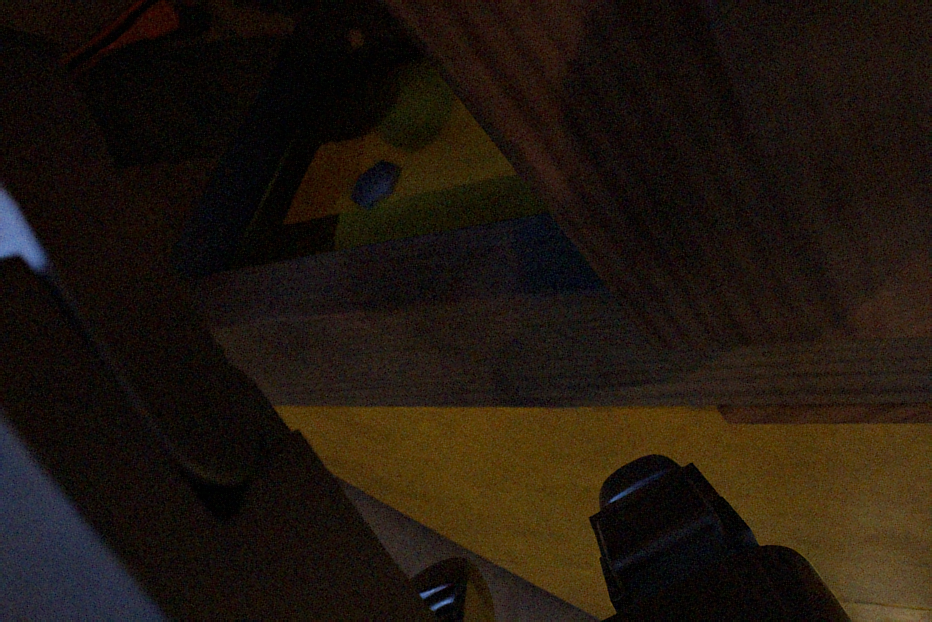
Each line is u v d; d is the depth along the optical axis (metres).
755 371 0.258
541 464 0.660
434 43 0.140
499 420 0.589
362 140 0.902
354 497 1.113
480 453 0.677
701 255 0.177
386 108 0.912
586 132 0.151
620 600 0.121
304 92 1.081
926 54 0.112
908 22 0.108
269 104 1.027
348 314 0.307
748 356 0.250
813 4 0.111
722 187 0.154
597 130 0.150
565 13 0.126
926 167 0.133
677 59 0.128
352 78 1.036
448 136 0.801
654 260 0.184
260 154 1.010
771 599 0.077
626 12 0.123
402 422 0.657
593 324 0.259
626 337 0.261
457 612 0.155
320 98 1.037
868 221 0.150
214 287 0.383
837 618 0.074
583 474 0.655
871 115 0.126
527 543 0.971
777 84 0.127
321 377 0.381
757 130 0.137
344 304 0.310
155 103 0.644
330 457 0.838
